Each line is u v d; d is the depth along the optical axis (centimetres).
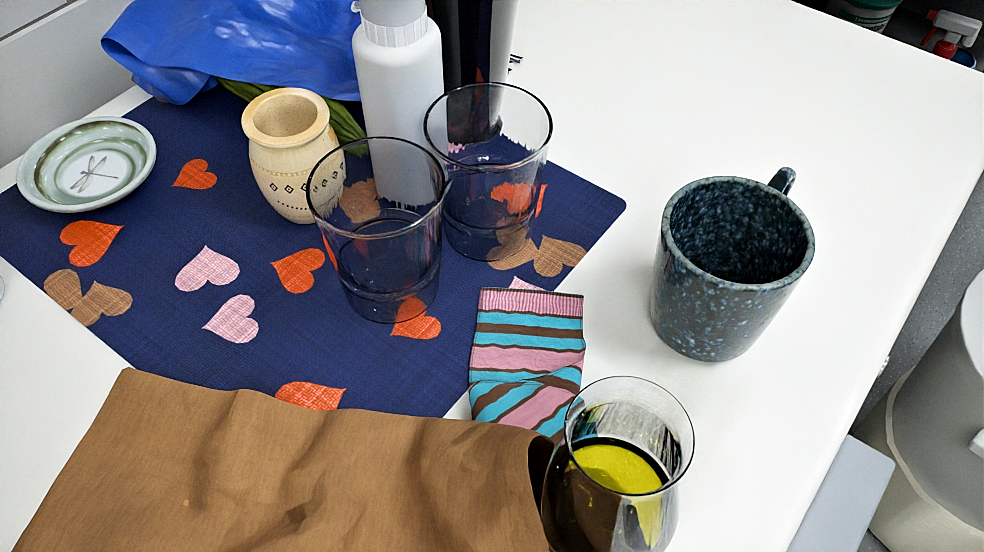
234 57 59.3
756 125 62.6
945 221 56.6
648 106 64.0
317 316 50.8
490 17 50.6
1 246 54.3
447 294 52.0
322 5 68.2
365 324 50.5
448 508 39.1
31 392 47.4
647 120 62.9
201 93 64.4
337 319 50.7
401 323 50.6
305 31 66.5
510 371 48.1
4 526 42.4
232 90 62.1
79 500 42.4
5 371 48.3
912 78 66.4
